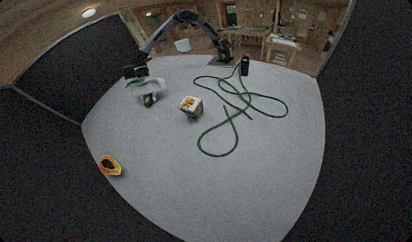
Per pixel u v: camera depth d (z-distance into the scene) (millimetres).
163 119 423
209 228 181
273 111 357
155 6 1630
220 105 410
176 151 343
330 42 975
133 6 1124
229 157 305
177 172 304
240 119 365
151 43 304
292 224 130
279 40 813
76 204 90
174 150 346
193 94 467
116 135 429
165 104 466
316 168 213
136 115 468
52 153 154
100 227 76
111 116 516
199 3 2579
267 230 142
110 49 552
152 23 4071
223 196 242
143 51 316
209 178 280
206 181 276
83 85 512
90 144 438
